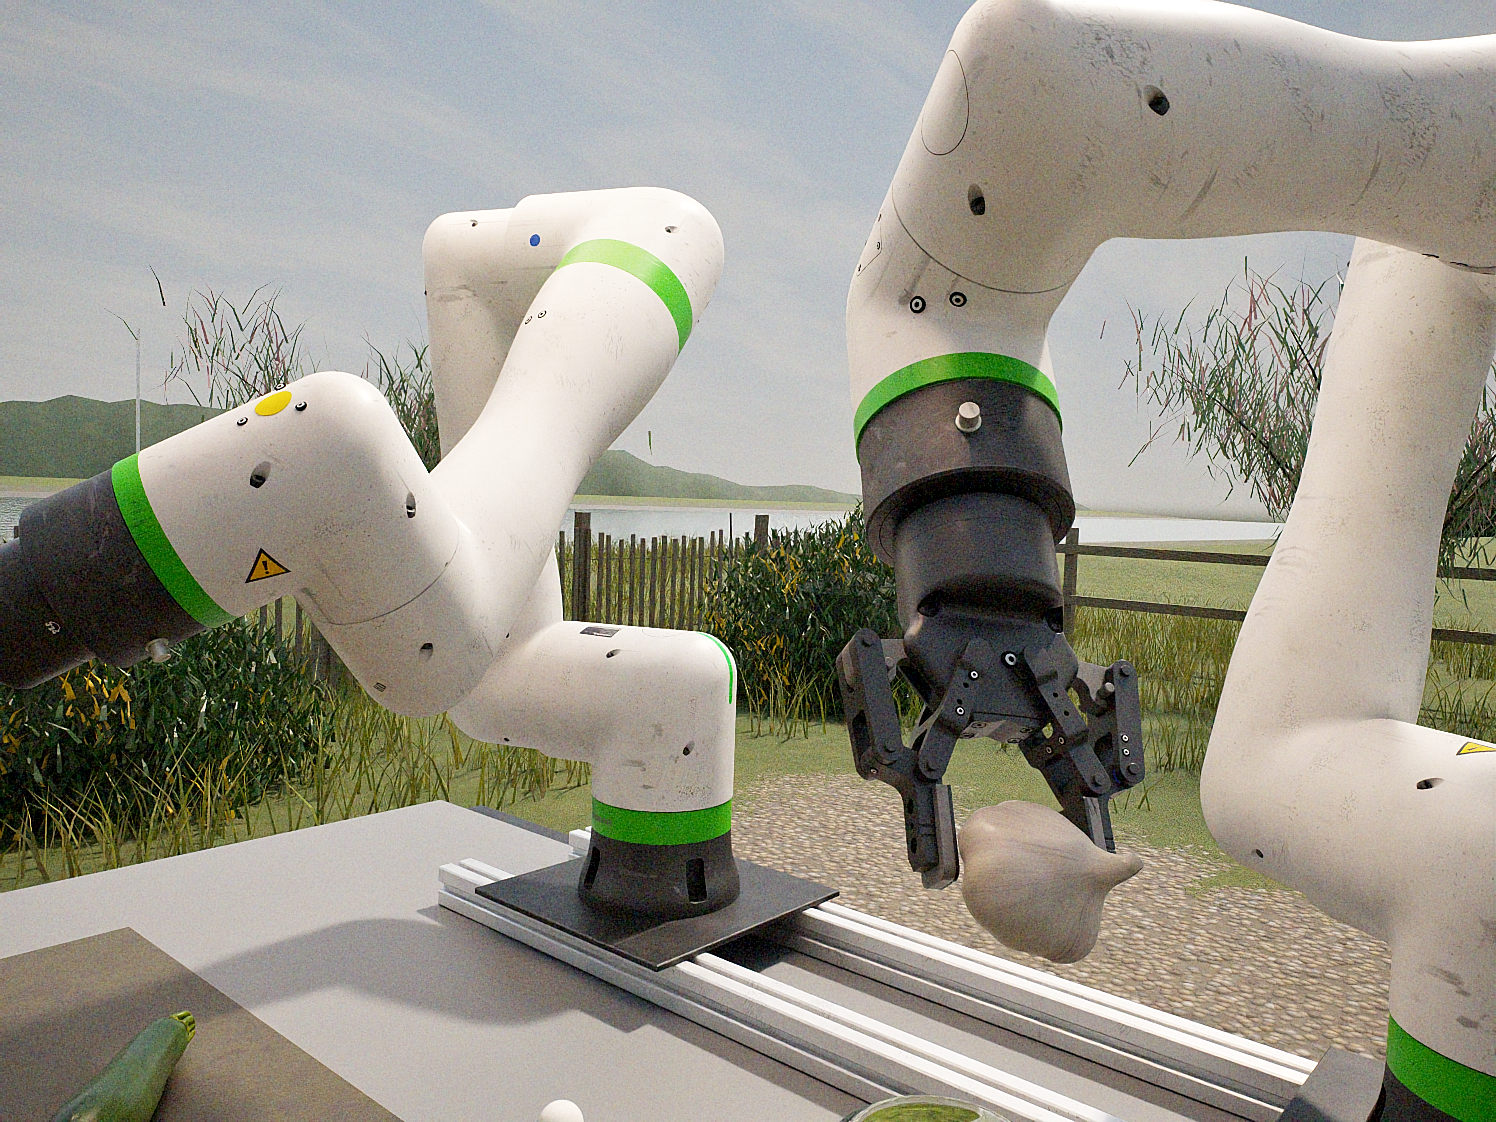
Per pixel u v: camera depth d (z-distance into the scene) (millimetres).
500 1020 896
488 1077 809
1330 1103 726
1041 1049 879
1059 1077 837
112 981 938
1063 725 471
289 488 579
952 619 491
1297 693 745
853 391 570
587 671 1026
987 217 491
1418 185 521
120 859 3367
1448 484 759
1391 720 718
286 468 579
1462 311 744
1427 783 634
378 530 611
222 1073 799
